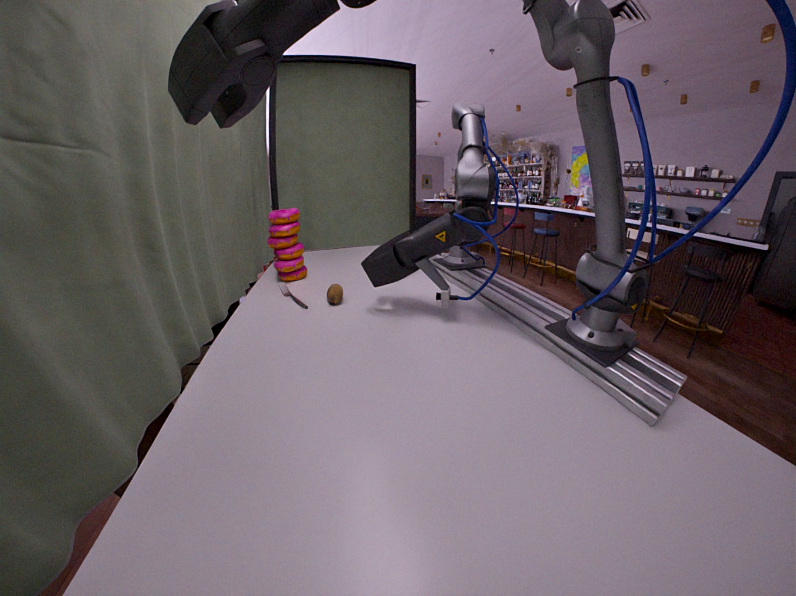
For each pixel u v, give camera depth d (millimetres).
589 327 321
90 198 134
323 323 487
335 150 1069
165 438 184
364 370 352
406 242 468
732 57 958
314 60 820
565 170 4822
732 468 117
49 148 90
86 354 130
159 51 189
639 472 152
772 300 1871
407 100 1070
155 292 262
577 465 180
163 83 214
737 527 78
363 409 279
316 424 251
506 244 4490
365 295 631
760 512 78
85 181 127
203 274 418
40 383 80
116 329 169
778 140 1210
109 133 150
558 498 153
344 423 256
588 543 110
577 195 4683
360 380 331
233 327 452
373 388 316
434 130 5981
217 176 465
